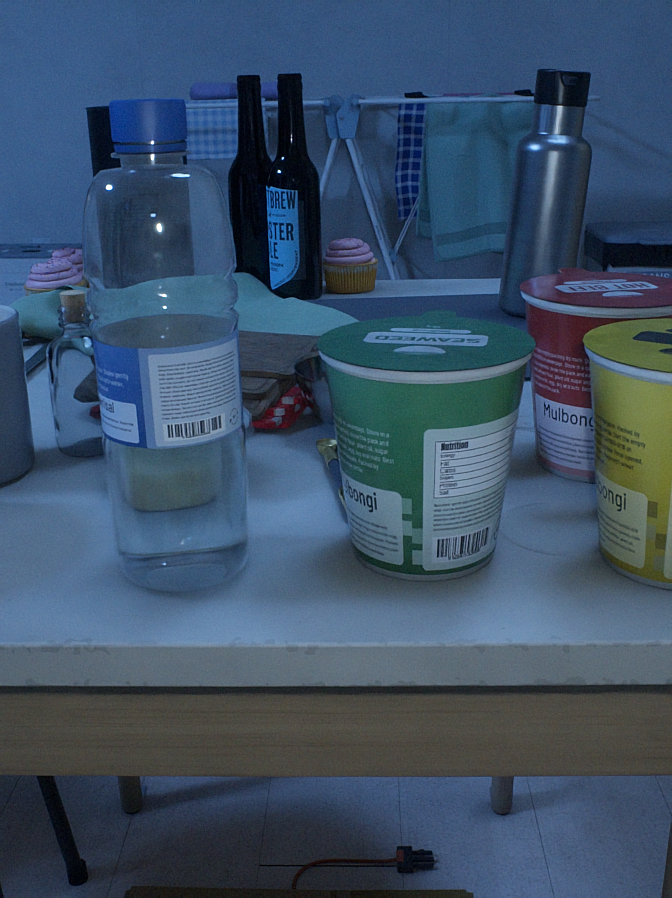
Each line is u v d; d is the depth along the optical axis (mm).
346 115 2387
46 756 483
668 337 441
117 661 408
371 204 2464
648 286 549
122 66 2928
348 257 1046
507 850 1254
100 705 471
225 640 406
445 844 1267
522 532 496
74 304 583
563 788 1362
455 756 476
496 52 2886
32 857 1258
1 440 558
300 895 1154
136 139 385
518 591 439
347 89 2935
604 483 443
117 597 442
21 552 486
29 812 1338
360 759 478
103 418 426
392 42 2885
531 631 407
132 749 479
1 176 3053
